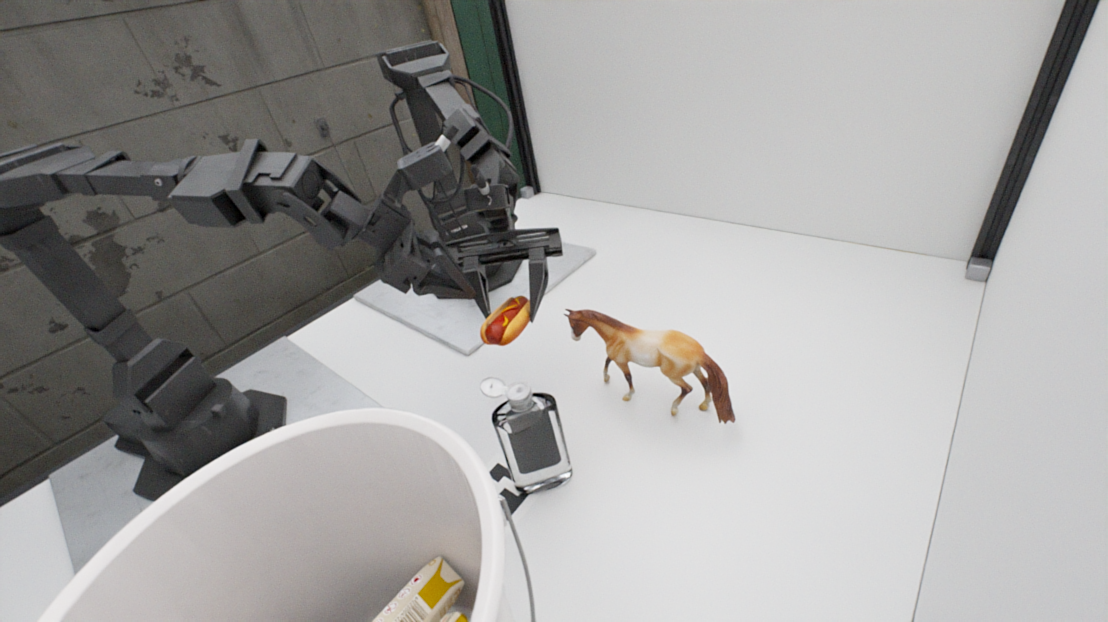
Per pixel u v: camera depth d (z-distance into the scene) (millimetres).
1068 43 607
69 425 1282
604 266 1006
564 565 513
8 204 451
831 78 808
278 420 746
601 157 1205
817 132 865
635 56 1007
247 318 1559
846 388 644
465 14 1811
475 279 602
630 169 1168
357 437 380
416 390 782
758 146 944
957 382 623
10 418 1192
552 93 1196
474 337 856
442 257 509
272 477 377
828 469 553
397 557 455
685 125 1018
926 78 730
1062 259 332
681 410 659
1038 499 224
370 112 1699
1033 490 235
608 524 542
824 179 899
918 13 698
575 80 1133
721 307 830
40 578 606
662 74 991
